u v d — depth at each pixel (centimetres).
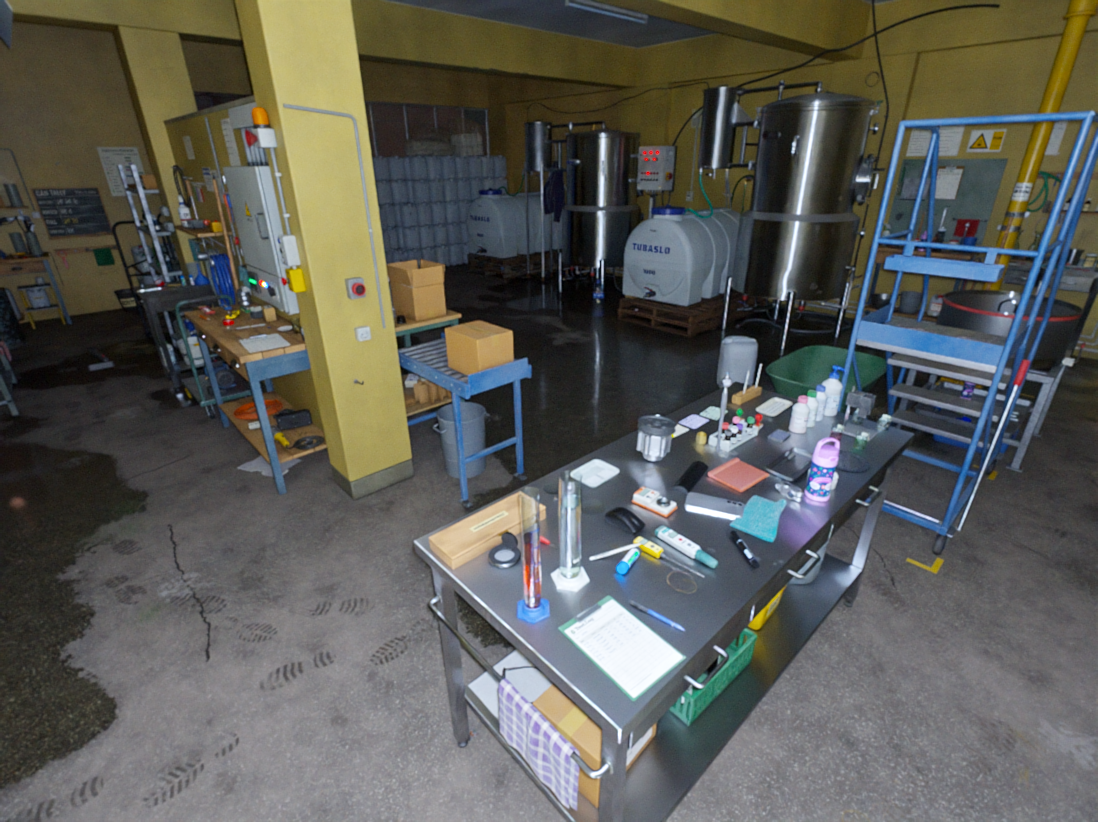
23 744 184.6
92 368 526.0
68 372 515.4
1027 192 397.5
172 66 437.5
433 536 144.5
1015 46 502.3
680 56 727.0
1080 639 220.6
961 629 225.8
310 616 235.5
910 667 209.2
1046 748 180.2
